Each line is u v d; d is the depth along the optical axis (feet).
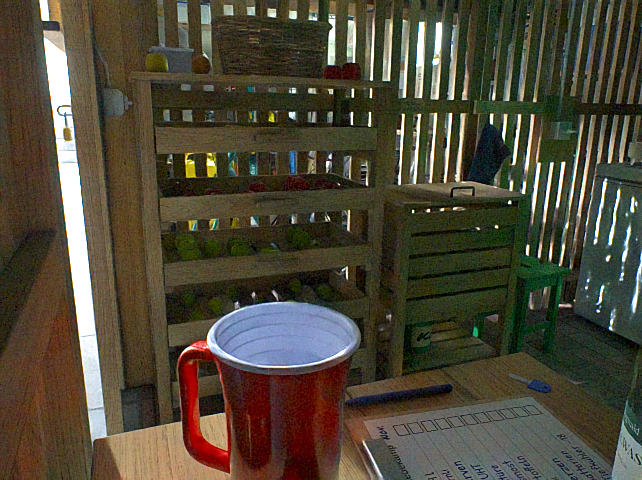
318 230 6.934
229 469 1.405
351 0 6.629
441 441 1.681
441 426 1.759
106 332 4.738
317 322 1.441
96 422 5.946
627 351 7.940
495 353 7.067
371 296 6.087
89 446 1.960
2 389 0.830
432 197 6.169
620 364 7.543
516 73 7.779
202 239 6.368
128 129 5.872
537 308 9.237
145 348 6.604
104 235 4.517
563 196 8.781
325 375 1.155
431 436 1.705
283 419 1.169
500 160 7.770
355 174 7.197
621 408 6.437
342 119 5.873
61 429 1.803
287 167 6.797
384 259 6.559
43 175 1.581
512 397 1.944
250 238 6.600
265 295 6.261
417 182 7.613
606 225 8.316
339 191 5.566
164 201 4.901
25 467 1.323
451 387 1.981
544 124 8.047
